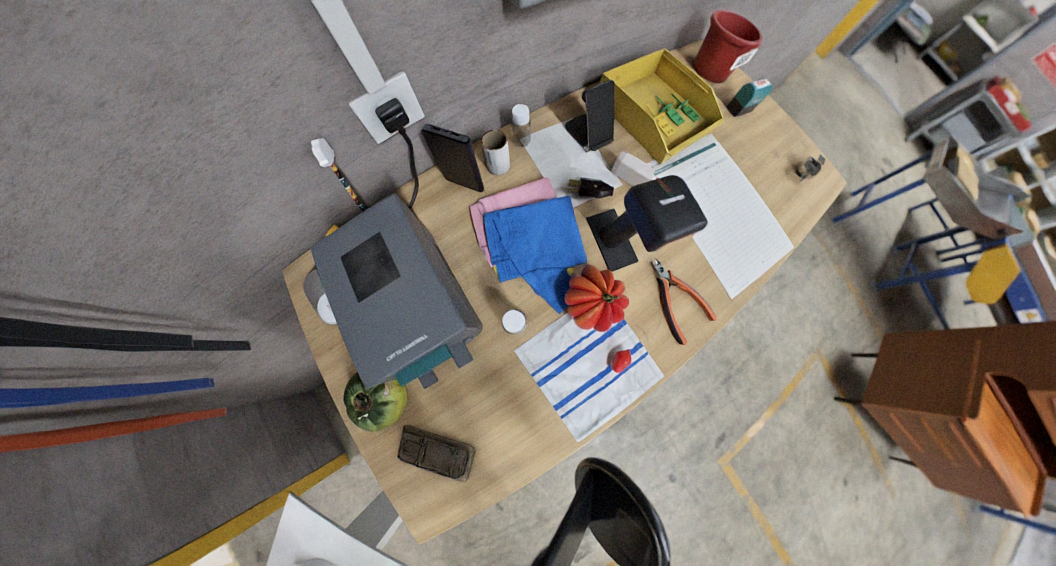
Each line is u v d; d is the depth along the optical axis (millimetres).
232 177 267
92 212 162
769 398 1195
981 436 464
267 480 722
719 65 514
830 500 1014
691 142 468
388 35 261
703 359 1262
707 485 1096
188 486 482
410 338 279
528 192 461
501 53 374
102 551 226
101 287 211
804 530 982
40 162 102
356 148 366
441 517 348
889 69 2006
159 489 410
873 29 1642
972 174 720
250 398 812
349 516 1066
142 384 321
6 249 102
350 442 1169
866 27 1651
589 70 518
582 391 397
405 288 293
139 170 179
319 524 448
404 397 363
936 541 821
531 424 386
